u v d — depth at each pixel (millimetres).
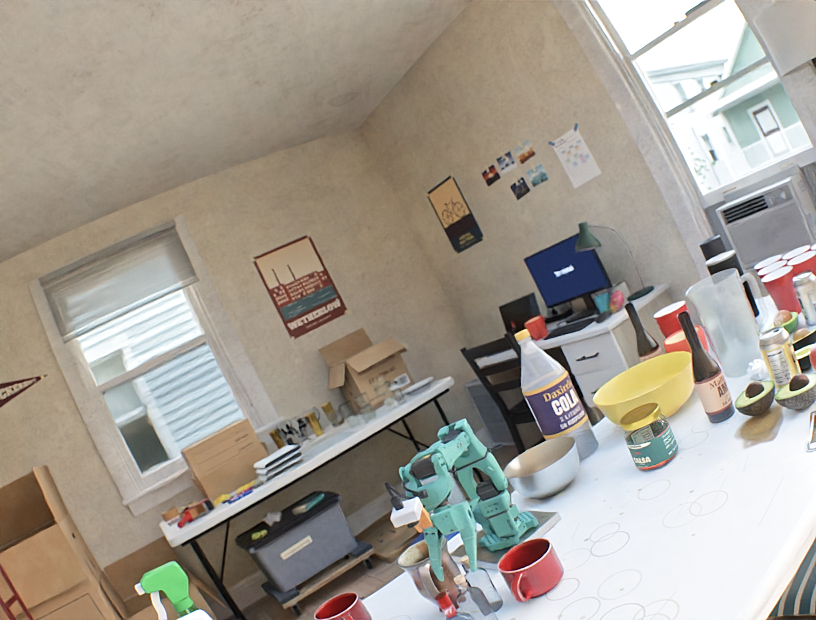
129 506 3233
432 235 4410
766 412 994
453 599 907
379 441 4111
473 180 3819
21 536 2864
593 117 2896
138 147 2904
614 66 2636
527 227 3623
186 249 3726
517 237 3728
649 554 789
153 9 1861
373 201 4474
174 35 2112
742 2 1985
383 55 3405
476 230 4004
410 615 962
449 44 3437
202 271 3752
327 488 3869
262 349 3863
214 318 3732
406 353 4346
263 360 3851
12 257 3163
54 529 2464
